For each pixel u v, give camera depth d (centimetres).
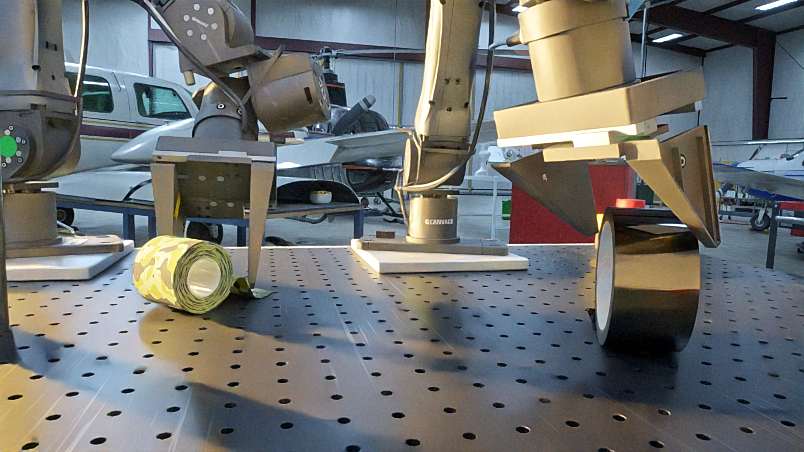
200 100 53.6
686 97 27.8
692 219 28.8
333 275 55.5
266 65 48.2
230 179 44.7
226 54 48.0
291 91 48.7
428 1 1930.4
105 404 24.4
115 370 28.4
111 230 728.0
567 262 67.7
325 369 29.7
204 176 44.2
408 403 25.7
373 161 883.9
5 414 22.9
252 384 27.3
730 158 2028.4
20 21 50.3
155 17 48.5
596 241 79.9
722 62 2161.0
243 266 58.8
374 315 40.9
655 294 30.3
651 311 30.6
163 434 22.0
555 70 28.8
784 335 38.2
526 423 23.9
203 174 43.9
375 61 1930.6
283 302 43.9
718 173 586.3
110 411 23.7
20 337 33.0
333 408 24.9
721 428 23.7
